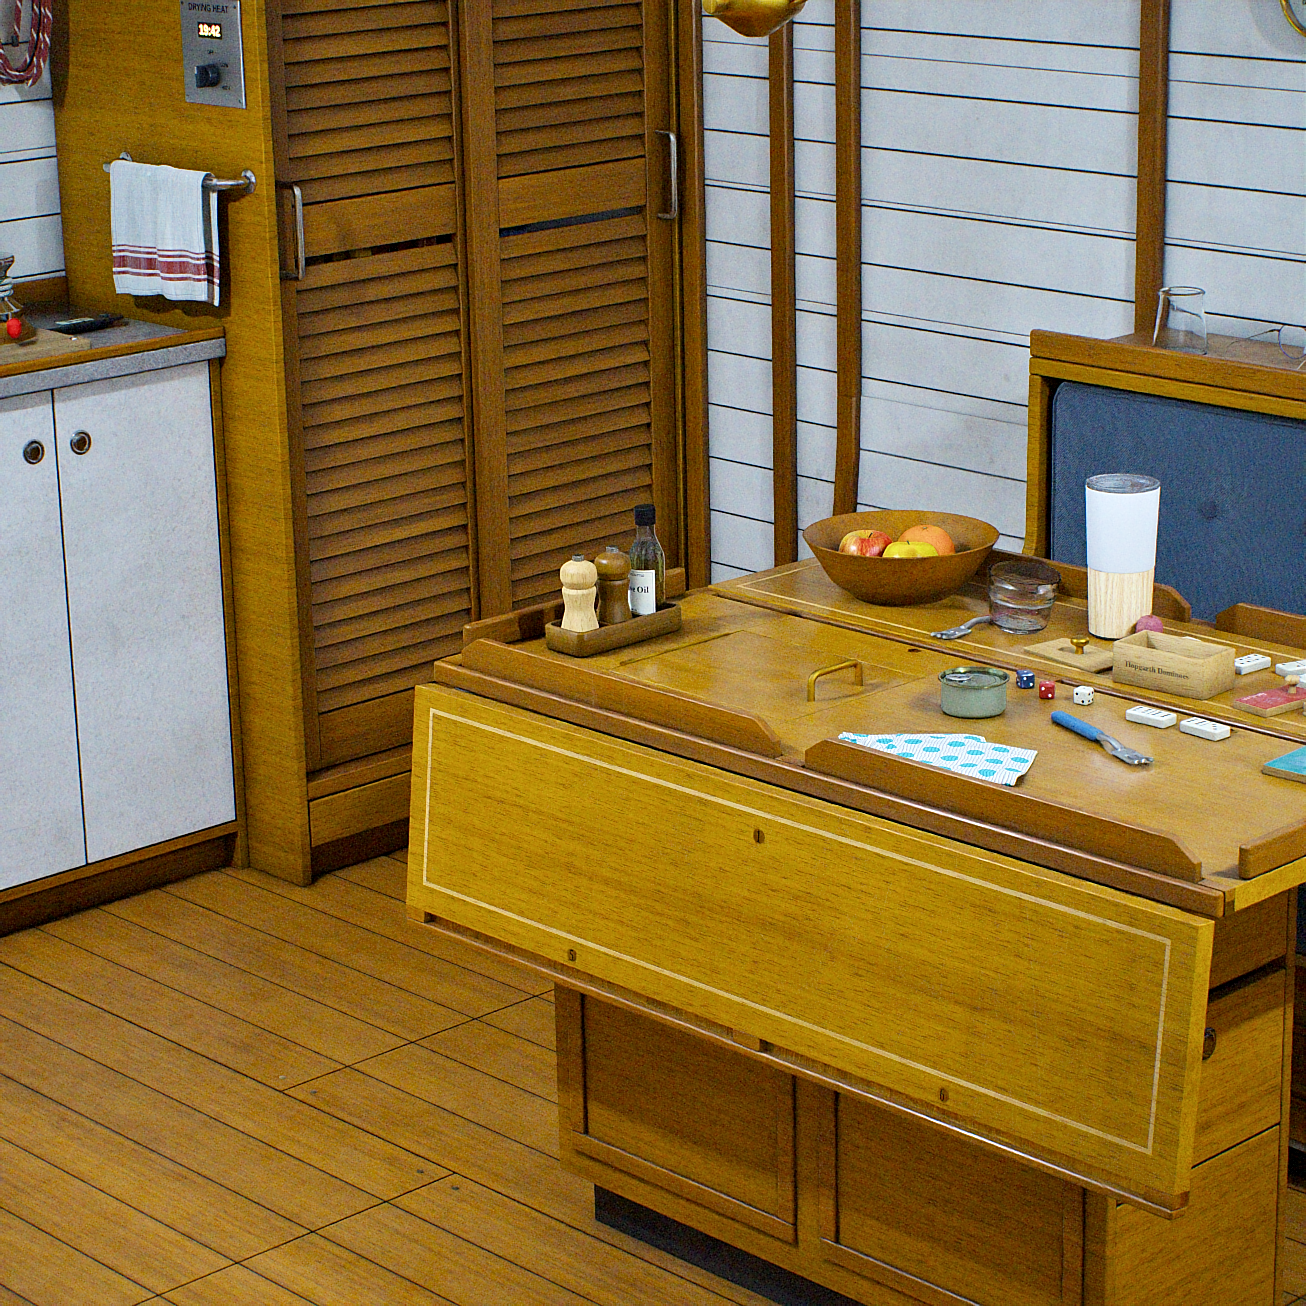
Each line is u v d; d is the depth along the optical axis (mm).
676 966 3640
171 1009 4781
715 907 3584
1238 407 4411
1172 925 3131
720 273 5530
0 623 4928
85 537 5005
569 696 3780
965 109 5062
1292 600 4420
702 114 5475
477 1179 4212
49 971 4934
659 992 3664
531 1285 3929
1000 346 5112
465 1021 4715
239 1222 4108
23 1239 4075
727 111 5437
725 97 5434
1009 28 4966
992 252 5083
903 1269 3655
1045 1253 3488
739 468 5596
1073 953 3224
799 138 5333
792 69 5306
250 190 4962
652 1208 3957
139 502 5063
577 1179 4206
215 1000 4810
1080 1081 3235
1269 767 3453
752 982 3555
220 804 5286
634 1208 4031
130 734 5135
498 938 3856
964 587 4202
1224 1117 3529
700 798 3583
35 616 4969
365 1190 4188
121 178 5111
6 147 5265
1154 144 4788
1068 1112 3250
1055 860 3264
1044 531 4727
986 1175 3529
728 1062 3798
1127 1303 3471
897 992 3401
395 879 5285
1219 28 4686
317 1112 4422
